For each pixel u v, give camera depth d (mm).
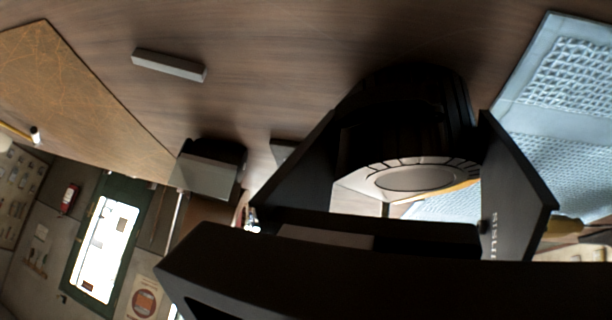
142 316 2322
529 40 88
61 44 162
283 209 73
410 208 300
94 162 506
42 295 2487
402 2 96
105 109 249
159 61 154
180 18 129
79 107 261
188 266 52
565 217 214
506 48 96
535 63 93
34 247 2833
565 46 79
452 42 104
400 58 122
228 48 143
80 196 3138
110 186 3177
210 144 245
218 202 265
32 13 136
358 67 135
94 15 134
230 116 209
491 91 121
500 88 117
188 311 57
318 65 140
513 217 61
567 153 137
